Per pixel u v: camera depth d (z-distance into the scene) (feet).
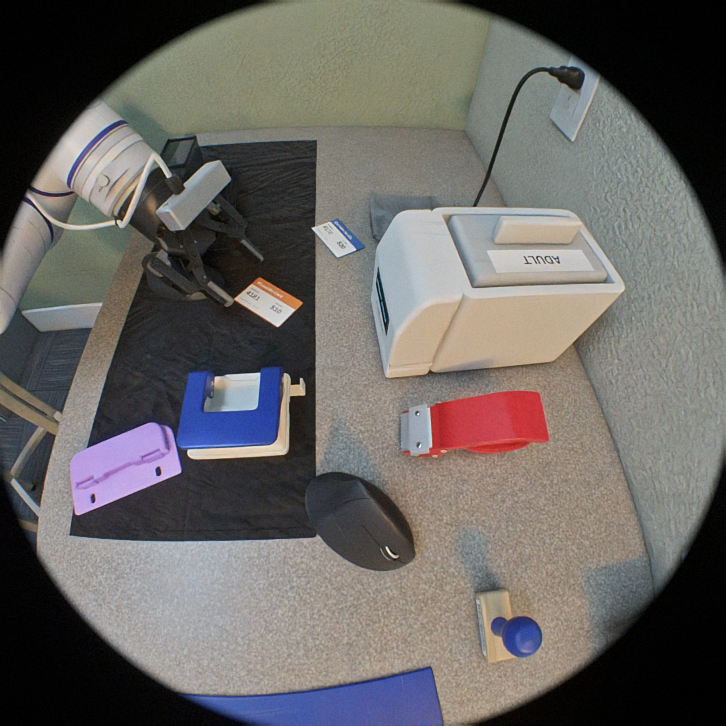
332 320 1.487
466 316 1.015
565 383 1.372
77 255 3.255
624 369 1.198
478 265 0.979
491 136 2.107
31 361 3.983
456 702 0.812
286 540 1.038
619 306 1.206
